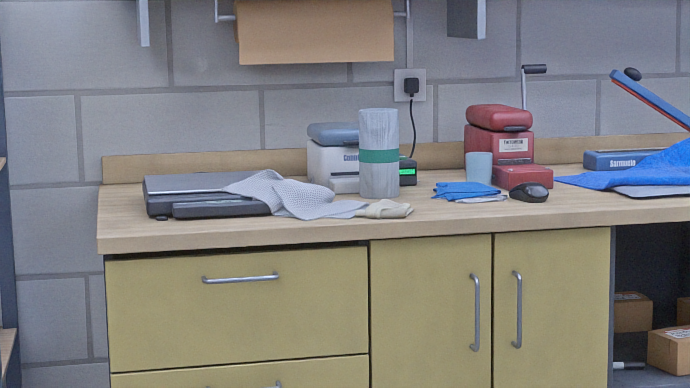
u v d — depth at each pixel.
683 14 3.052
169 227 2.240
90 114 2.783
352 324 2.300
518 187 2.477
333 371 2.308
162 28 2.785
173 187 2.422
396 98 2.917
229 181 2.492
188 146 2.843
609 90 3.044
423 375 2.348
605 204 2.415
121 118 2.799
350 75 2.898
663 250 3.131
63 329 2.850
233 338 2.255
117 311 2.201
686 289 3.117
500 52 2.966
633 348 2.789
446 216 2.309
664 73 3.069
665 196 2.501
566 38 2.996
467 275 2.334
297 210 2.340
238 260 2.233
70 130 2.778
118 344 2.211
